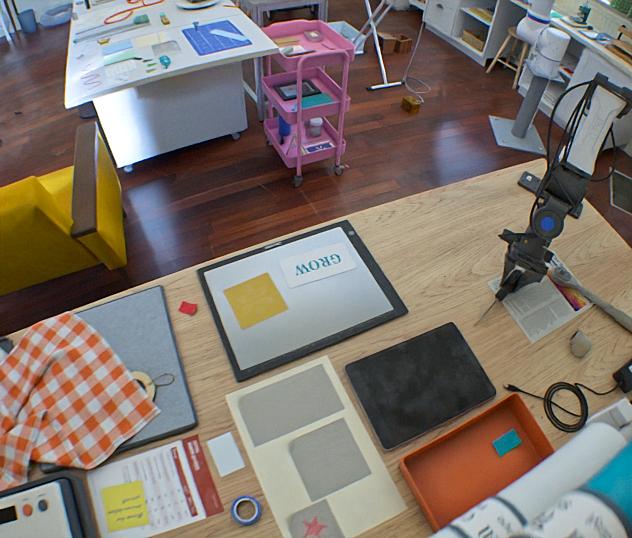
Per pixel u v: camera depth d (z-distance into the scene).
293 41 1.882
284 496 0.607
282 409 0.689
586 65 2.377
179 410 0.668
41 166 2.393
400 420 0.676
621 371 0.706
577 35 2.305
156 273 1.927
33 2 3.948
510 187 1.042
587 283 0.868
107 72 1.445
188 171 2.351
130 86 1.401
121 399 0.663
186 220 2.126
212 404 0.689
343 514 0.593
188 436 0.654
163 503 0.587
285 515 0.589
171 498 0.593
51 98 2.916
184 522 0.573
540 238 0.715
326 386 0.716
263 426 0.671
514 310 0.818
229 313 0.783
